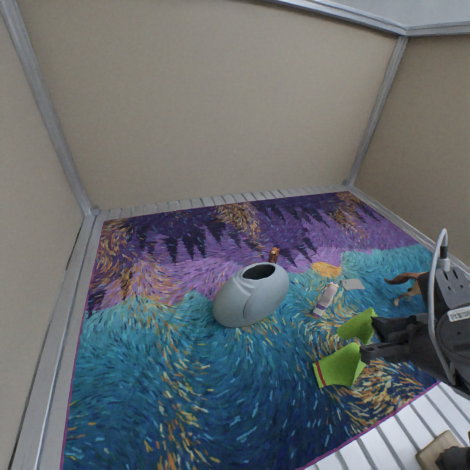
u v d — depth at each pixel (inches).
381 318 12.42
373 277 24.49
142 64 22.33
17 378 12.70
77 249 25.00
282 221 32.27
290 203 36.63
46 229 19.88
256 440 12.61
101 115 24.13
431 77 26.86
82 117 23.54
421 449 12.23
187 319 19.22
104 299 20.00
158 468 11.17
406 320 10.88
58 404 13.07
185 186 34.11
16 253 15.12
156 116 26.35
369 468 11.56
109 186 29.93
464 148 25.17
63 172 25.25
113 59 21.15
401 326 10.20
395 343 9.67
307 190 41.13
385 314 20.57
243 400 14.44
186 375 15.51
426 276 8.70
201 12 20.94
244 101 28.64
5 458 10.27
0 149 14.66
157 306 19.98
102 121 24.57
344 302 21.58
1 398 11.13
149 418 13.12
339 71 29.65
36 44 18.18
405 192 34.13
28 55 17.78
